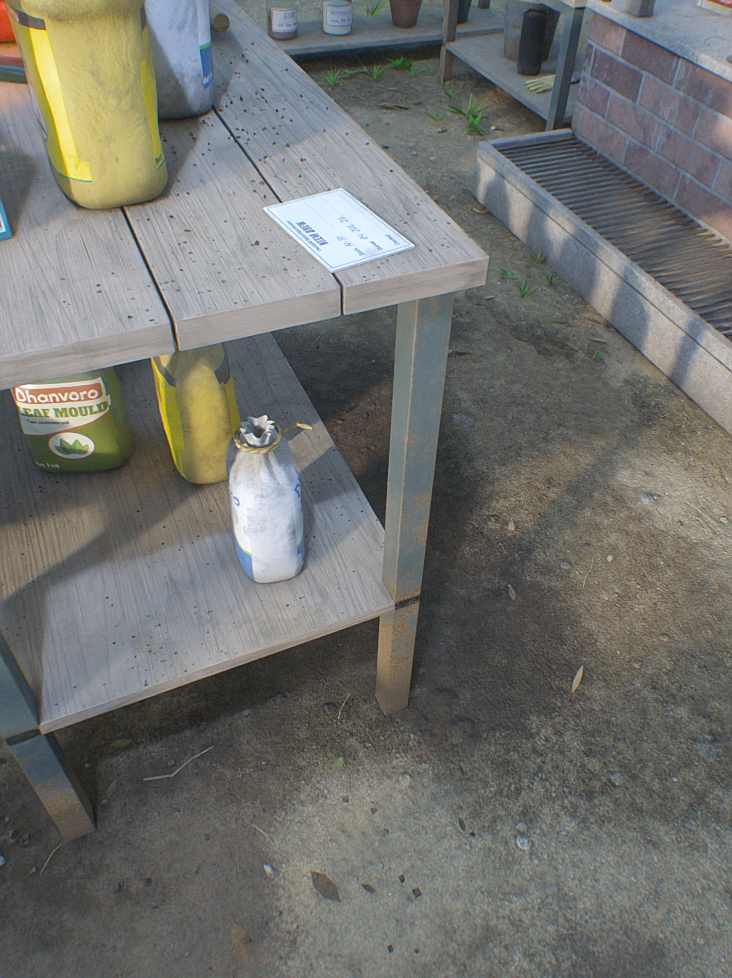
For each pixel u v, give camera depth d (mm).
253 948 1030
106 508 1140
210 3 1056
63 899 1060
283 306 646
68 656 970
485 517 1567
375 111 2989
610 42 2249
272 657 1331
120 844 1112
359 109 2995
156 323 610
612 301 2016
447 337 773
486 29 3397
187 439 1107
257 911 1061
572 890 1094
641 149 2248
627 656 1365
